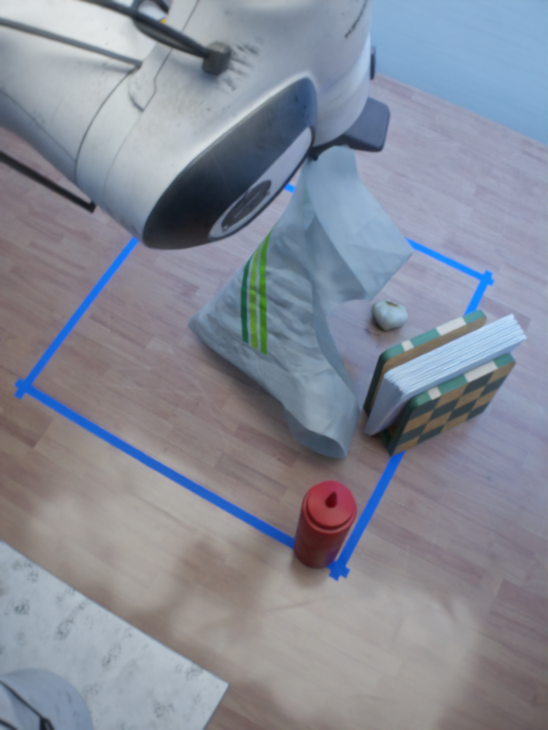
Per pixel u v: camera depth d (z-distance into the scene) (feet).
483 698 2.618
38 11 1.032
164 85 0.991
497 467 3.033
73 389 3.133
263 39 0.950
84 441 3.030
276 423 3.093
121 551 2.834
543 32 3.584
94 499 2.923
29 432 3.039
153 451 3.022
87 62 1.028
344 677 2.648
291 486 2.974
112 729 2.507
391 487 2.984
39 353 3.204
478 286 3.425
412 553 2.865
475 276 3.450
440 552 2.869
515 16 3.589
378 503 2.951
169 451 3.024
